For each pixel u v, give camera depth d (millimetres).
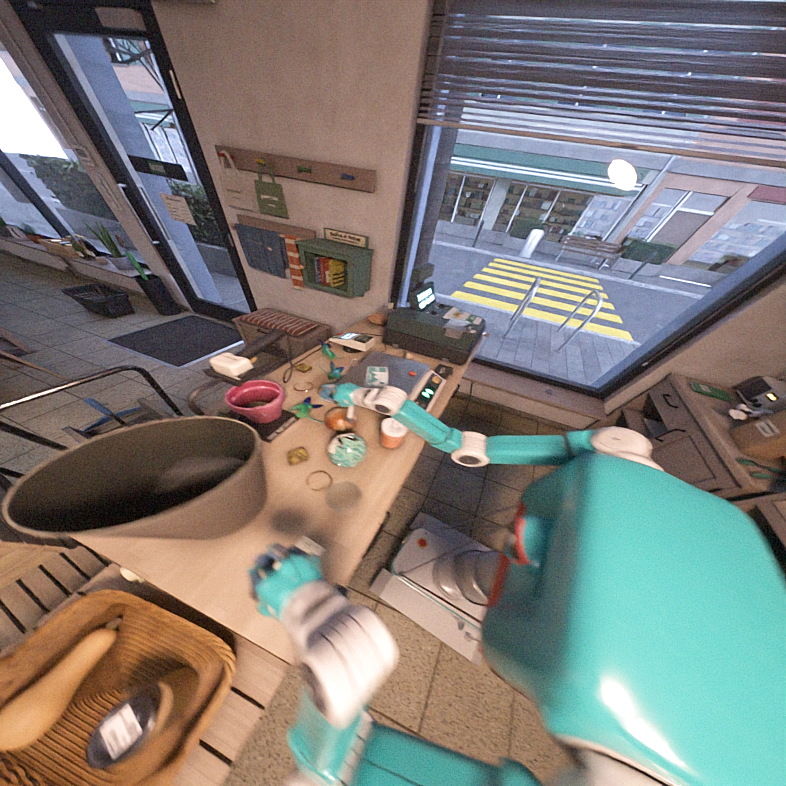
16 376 1801
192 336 2457
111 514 407
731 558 326
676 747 205
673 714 217
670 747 205
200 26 1106
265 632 426
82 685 524
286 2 972
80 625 586
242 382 548
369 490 644
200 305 2711
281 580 308
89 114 1594
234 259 2056
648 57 813
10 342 1950
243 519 499
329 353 1051
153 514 468
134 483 453
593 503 377
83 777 450
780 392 1137
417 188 1304
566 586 306
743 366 1325
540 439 606
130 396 1795
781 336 1181
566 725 239
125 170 1824
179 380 1981
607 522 349
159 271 2495
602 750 224
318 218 1545
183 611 630
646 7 750
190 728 502
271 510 577
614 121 923
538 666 275
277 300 2204
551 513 517
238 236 1687
